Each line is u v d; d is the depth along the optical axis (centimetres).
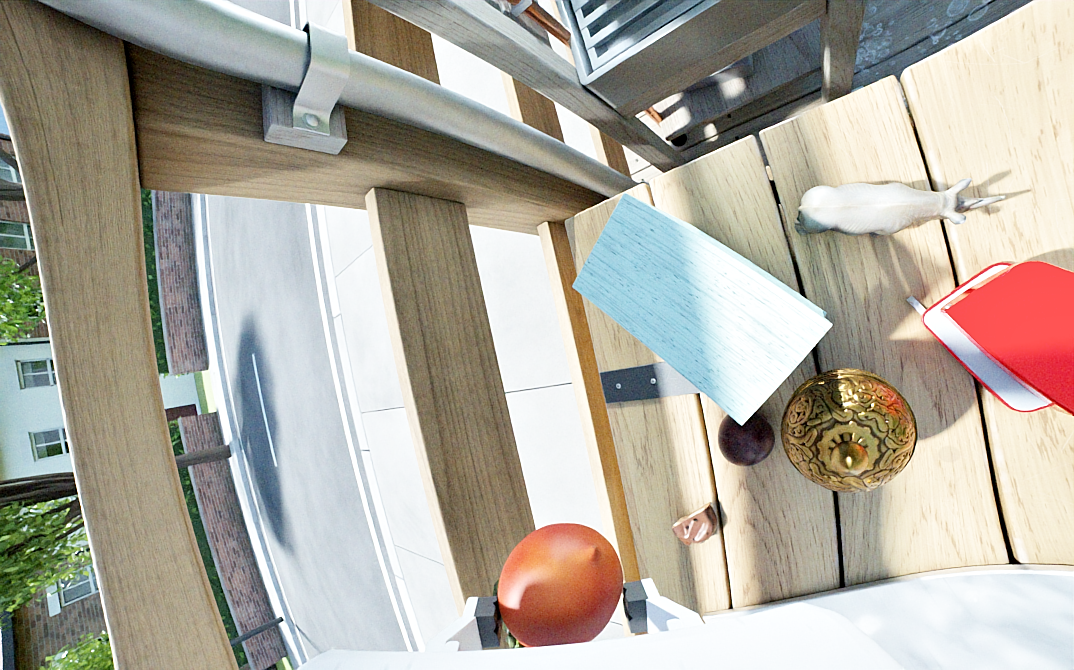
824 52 50.4
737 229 34.4
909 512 27.1
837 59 49.9
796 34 58.8
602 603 14.1
